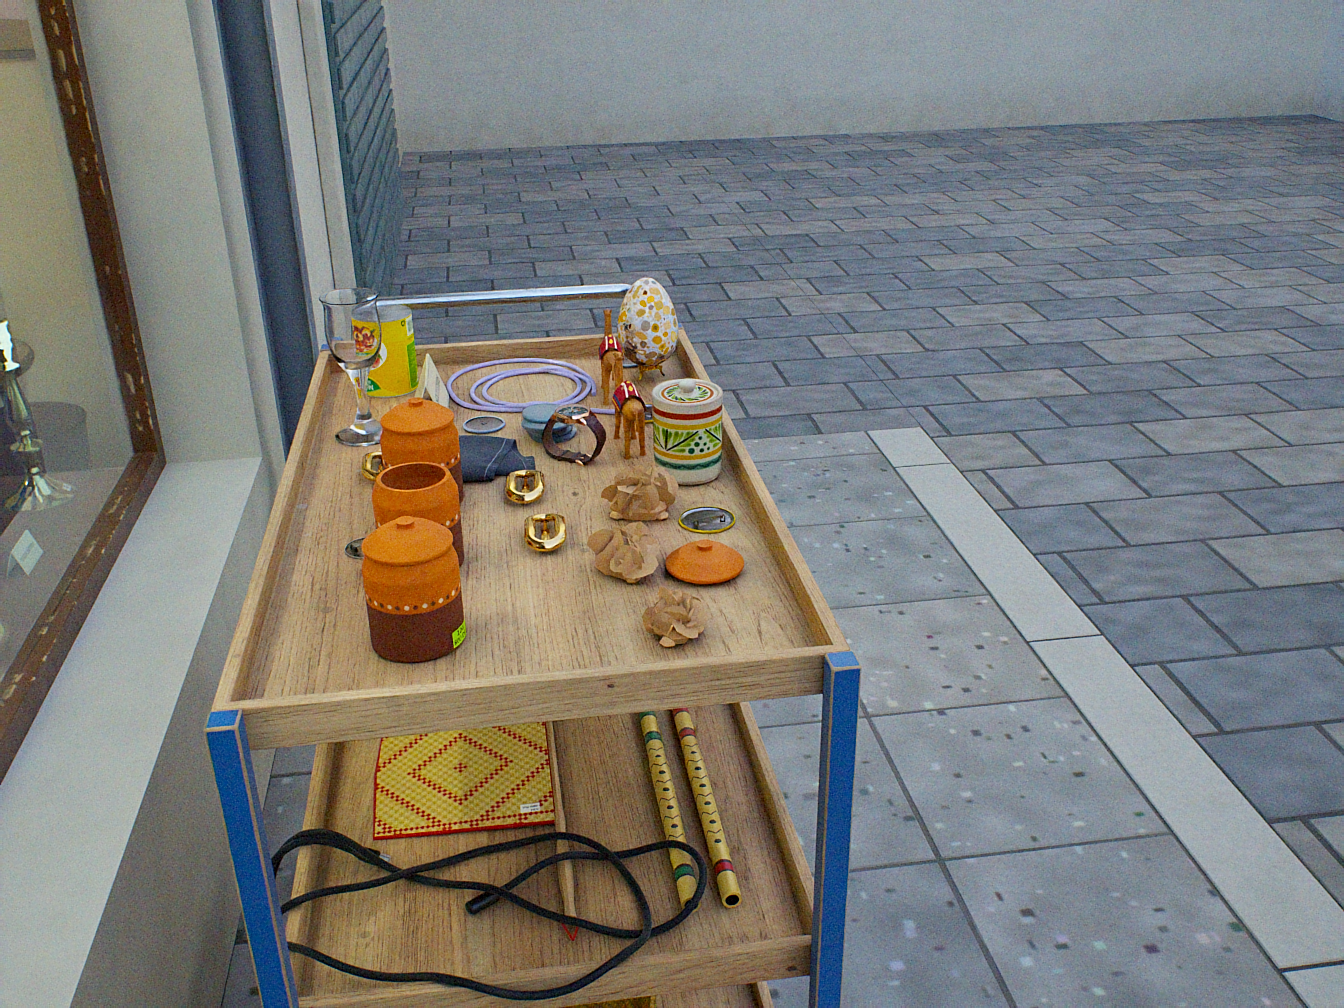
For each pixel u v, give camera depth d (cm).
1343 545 297.6
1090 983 179.9
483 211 629.1
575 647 107.6
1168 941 186.8
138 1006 142.4
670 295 492.2
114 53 208.2
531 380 167.3
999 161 723.7
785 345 435.6
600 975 111.2
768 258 539.6
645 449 145.9
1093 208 614.2
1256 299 475.3
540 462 143.0
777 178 690.5
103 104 211.2
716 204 635.1
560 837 129.7
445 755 144.3
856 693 100.0
